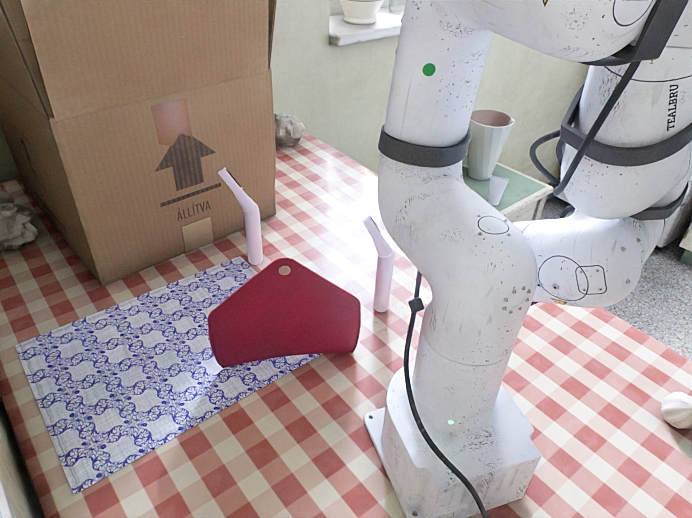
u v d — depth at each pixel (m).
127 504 0.505
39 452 0.545
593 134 0.341
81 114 0.619
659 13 0.281
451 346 0.421
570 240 0.437
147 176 0.710
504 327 0.402
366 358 0.662
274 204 0.901
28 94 0.618
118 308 0.716
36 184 0.806
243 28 0.696
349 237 0.868
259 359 0.639
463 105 0.433
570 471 0.548
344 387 0.624
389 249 0.662
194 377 0.627
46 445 0.552
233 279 0.772
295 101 1.336
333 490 0.523
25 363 0.636
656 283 2.055
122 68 0.620
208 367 0.639
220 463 0.542
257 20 0.703
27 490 0.543
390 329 0.703
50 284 0.753
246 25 0.697
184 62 0.667
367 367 0.650
